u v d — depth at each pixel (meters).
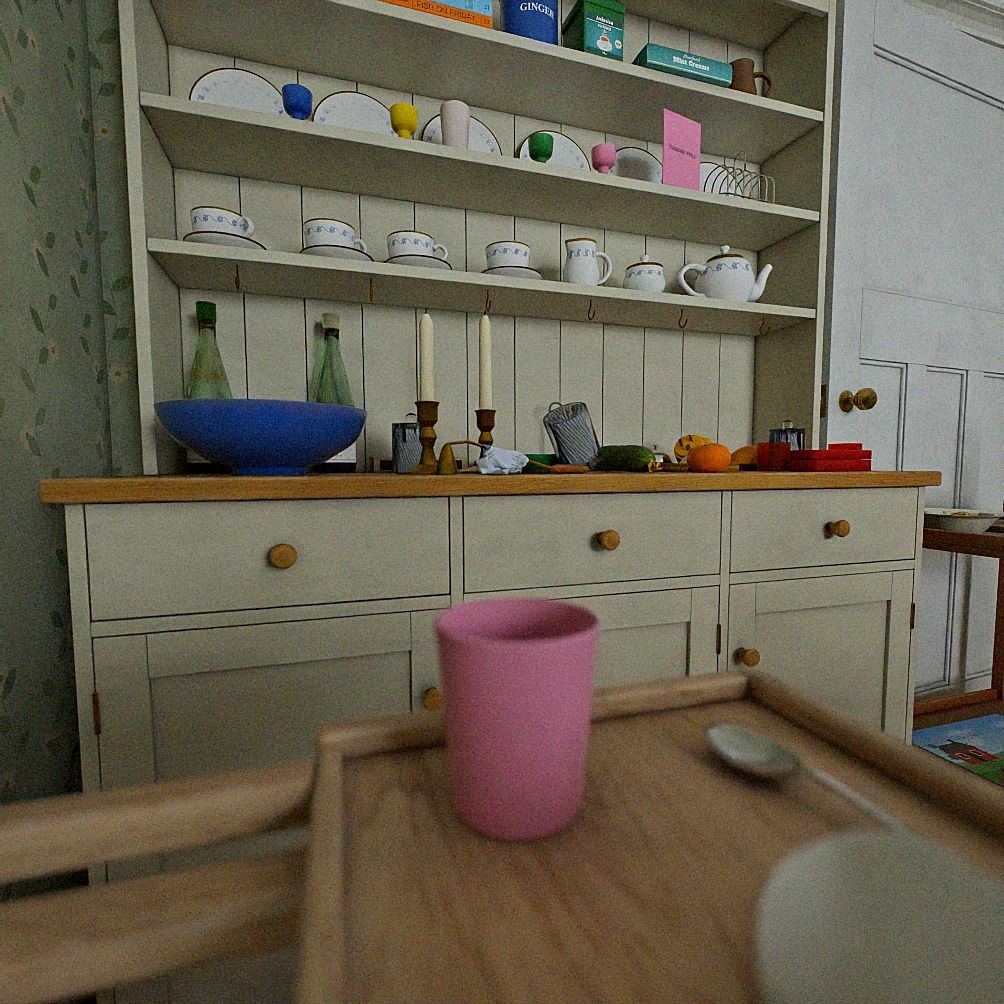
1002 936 0.095
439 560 0.764
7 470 0.686
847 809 0.215
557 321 1.233
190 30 0.941
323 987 0.134
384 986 0.142
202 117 0.845
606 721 0.289
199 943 0.180
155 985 0.691
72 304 0.875
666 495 0.869
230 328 1.033
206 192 1.006
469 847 0.194
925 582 1.562
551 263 1.219
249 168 0.990
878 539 1.016
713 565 0.906
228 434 0.693
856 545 1.000
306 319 1.073
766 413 1.372
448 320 1.158
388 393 1.130
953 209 1.497
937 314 1.482
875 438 1.437
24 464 0.725
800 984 0.103
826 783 0.210
